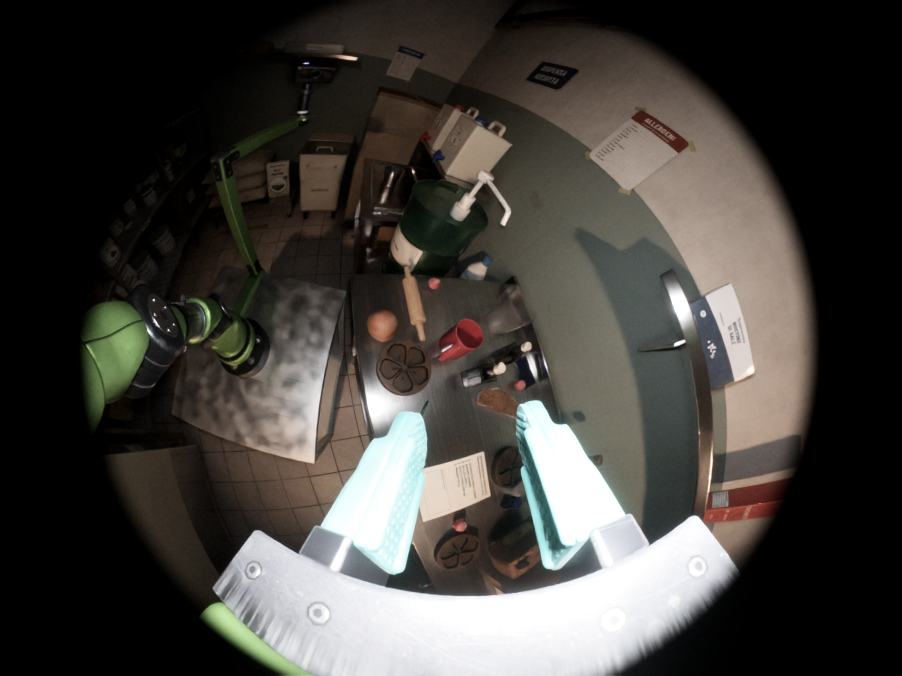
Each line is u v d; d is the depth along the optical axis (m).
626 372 0.442
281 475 0.772
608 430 0.486
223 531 0.333
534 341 0.705
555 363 0.669
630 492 0.372
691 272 0.238
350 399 1.161
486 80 0.537
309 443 0.424
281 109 0.476
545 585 0.250
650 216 0.296
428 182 0.587
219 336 0.240
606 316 0.488
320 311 0.554
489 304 0.715
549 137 0.458
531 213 0.652
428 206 0.529
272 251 1.128
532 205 0.637
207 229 0.767
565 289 0.601
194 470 0.372
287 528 0.632
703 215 0.156
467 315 0.648
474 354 0.610
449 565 0.329
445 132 0.668
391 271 0.791
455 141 0.586
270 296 0.477
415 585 0.555
